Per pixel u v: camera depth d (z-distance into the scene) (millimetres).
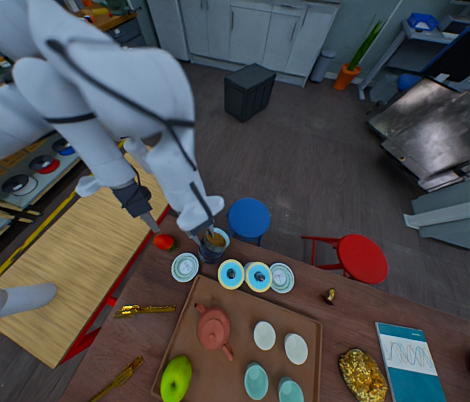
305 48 2000
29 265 613
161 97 132
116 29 1383
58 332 522
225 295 462
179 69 142
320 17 1737
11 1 185
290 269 506
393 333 431
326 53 2156
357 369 378
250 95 1678
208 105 2100
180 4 2066
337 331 435
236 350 405
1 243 1184
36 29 142
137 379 377
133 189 333
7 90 208
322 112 2123
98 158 269
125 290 461
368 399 352
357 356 398
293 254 1228
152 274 484
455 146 1131
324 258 1222
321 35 1855
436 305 1100
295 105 2176
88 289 583
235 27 2044
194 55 2554
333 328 438
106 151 274
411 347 418
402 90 1738
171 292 463
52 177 1294
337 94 2352
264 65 2310
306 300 467
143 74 119
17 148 218
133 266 1144
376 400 349
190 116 167
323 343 421
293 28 1880
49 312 546
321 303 465
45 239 661
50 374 872
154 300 452
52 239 662
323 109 2157
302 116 2065
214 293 463
